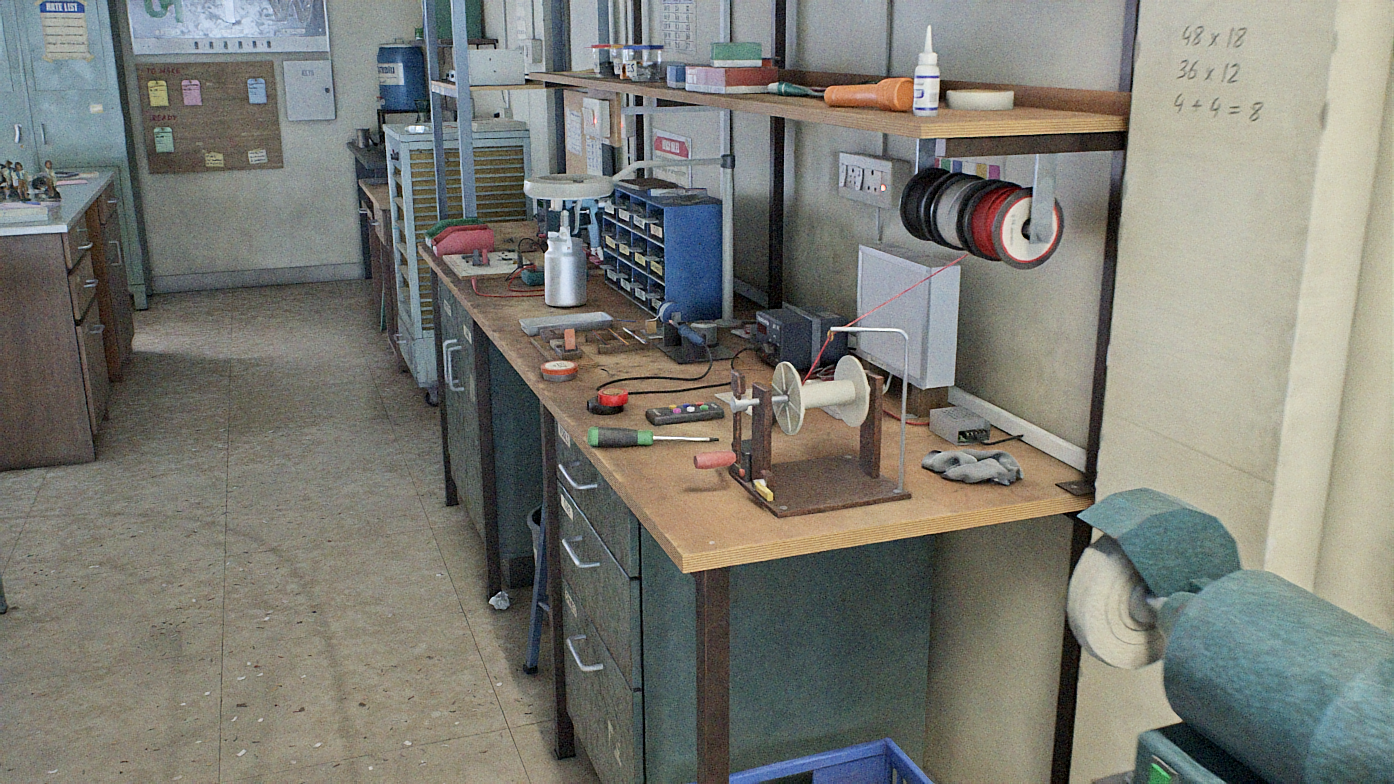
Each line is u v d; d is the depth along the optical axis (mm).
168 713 2749
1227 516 1416
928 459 1785
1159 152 1462
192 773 2525
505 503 3262
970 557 2122
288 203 7355
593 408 2053
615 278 3037
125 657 2998
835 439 1921
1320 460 1355
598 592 2152
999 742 2092
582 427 1988
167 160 7050
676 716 2038
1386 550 1308
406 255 4933
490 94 5857
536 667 2914
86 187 5141
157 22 6835
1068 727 1809
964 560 2142
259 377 5440
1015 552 1987
